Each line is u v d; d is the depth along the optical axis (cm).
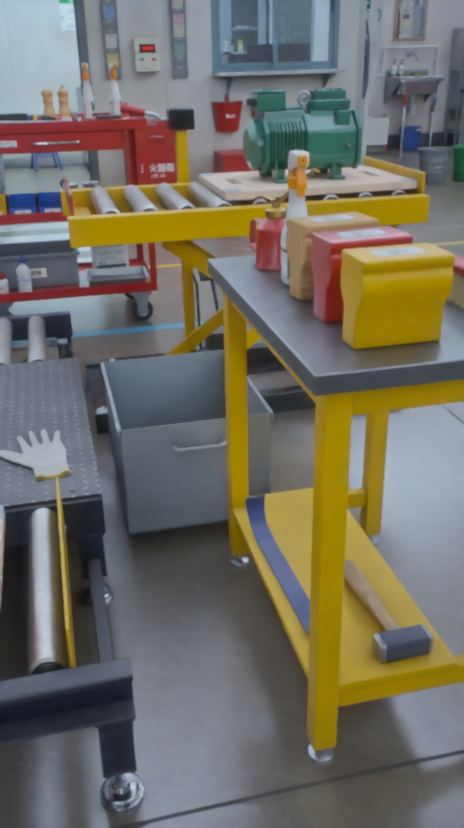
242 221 227.2
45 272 344.2
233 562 181.5
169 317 358.4
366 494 182.2
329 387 98.7
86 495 160.4
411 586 173.2
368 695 127.8
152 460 180.8
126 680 114.2
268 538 161.4
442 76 913.3
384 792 125.4
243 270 146.8
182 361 221.8
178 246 240.9
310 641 123.1
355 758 131.4
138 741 135.6
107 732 117.5
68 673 114.7
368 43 653.2
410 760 130.9
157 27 592.0
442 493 209.4
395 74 933.7
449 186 688.6
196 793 125.9
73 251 368.0
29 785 128.1
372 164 274.0
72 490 161.7
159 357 219.7
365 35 648.7
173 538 192.5
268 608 167.3
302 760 131.3
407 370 100.4
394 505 204.4
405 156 896.5
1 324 266.1
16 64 838.5
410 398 106.1
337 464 106.8
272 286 136.0
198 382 225.6
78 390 211.6
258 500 164.8
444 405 261.8
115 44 585.4
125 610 167.8
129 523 186.3
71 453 177.6
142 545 190.1
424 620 138.1
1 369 227.4
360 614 139.9
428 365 100.8
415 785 126.5
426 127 978.7
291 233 126.1
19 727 116.1
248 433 183.8
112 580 177.6
